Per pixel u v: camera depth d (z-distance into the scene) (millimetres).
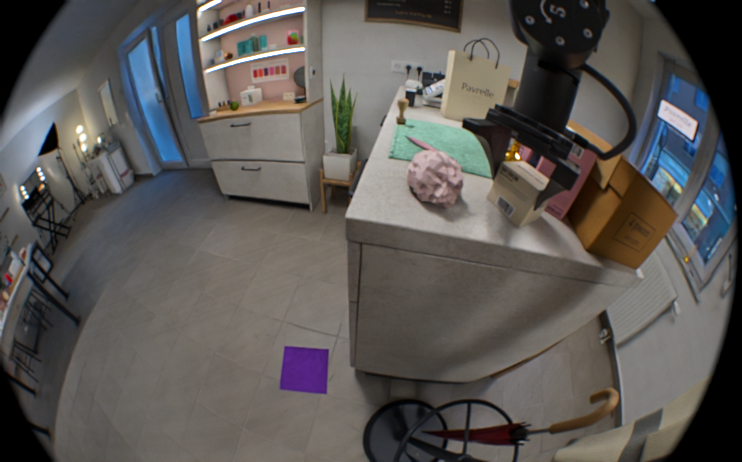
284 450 600
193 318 988
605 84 51
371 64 1120
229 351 896
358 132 1505
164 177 2207
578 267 194
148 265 1202
